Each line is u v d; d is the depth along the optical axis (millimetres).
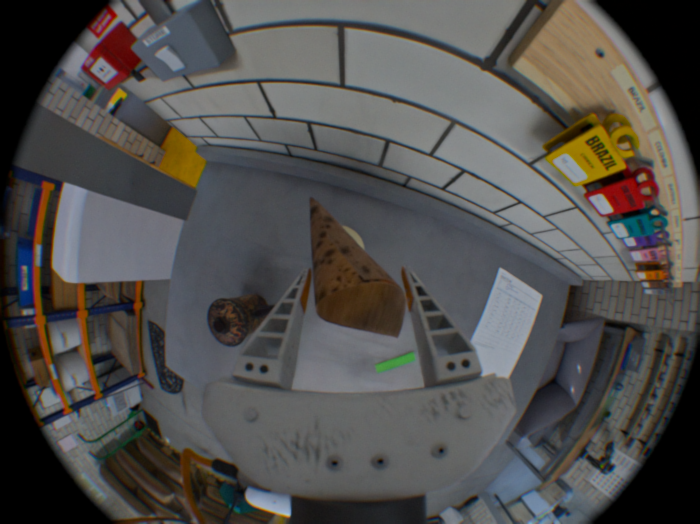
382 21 87
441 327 115
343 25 97
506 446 1280
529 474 1249
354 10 79
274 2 66
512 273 448
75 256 248
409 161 310
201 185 442
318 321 437
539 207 255
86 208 280
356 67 149
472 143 207
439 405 63
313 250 160
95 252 354
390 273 443
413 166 320
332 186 447
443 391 68
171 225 836
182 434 1226
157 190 303
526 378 439
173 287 432
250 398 67
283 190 445
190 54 90
